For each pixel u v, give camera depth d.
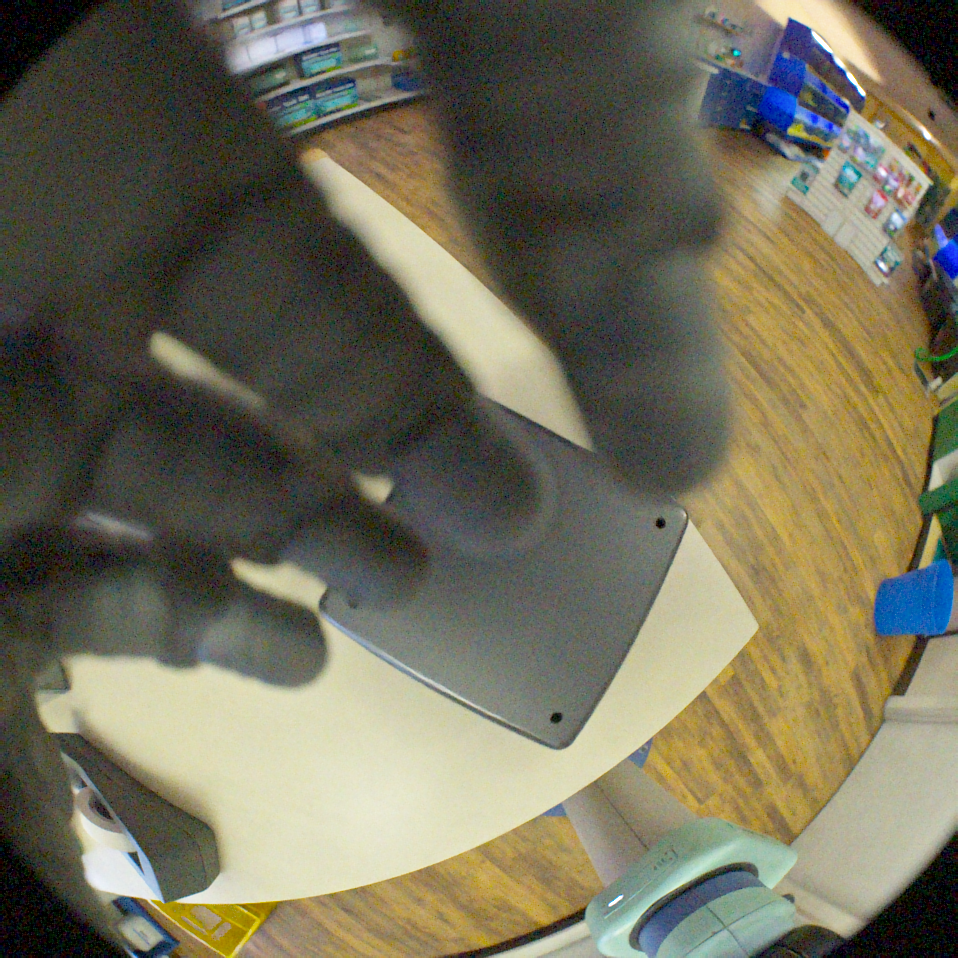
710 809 0.764
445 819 0.142
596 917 0.193
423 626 0.120
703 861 0.187
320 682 0.166
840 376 1.328
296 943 0.485
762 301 1.448
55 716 0.128
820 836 0.514
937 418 1.244
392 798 0.146
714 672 0.166
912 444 1.220
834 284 1.595
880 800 0.397
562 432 0.211
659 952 0.100
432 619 0.121
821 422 1.234
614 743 0.156
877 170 0.984
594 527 0.131
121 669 0.156
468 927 0.613
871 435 1.225
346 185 0.298
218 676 0.163
